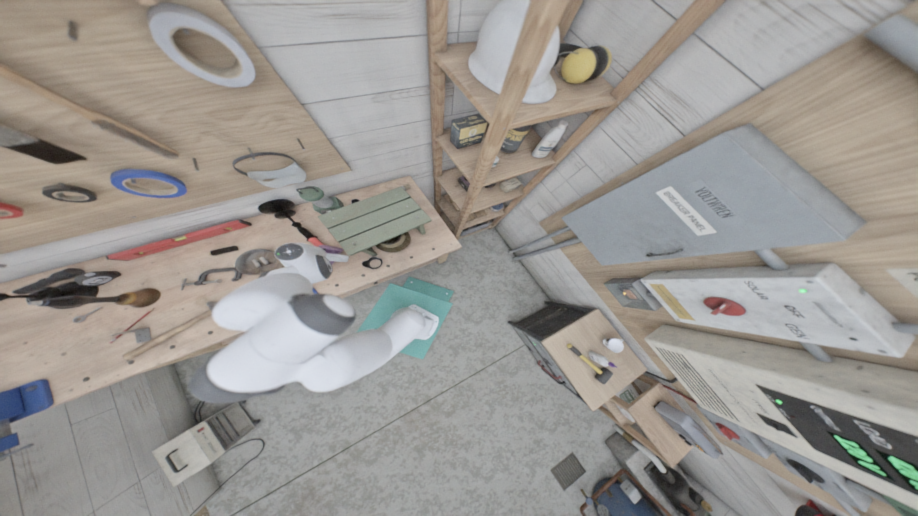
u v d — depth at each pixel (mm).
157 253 808
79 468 900
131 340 715
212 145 549
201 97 447
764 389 598
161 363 710
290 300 329
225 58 406
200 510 1186
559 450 1557
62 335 692
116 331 717
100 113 389
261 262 846
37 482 814
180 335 741
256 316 311
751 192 433
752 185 427
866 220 401
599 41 596
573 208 1017
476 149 854
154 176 528
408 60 560
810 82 372
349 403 1447
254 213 896
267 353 272
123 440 1035
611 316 1284
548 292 1861
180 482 1015
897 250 392
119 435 1033
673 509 1385
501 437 1525
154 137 481
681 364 813
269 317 305
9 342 667
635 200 641
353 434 1398
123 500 944
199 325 758
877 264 418
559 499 1463
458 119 741
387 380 1525
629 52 557
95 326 712
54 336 688
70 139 427
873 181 375
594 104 572
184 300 775
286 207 873
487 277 1895
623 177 736
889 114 334
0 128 349
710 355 693
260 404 1371
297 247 574
